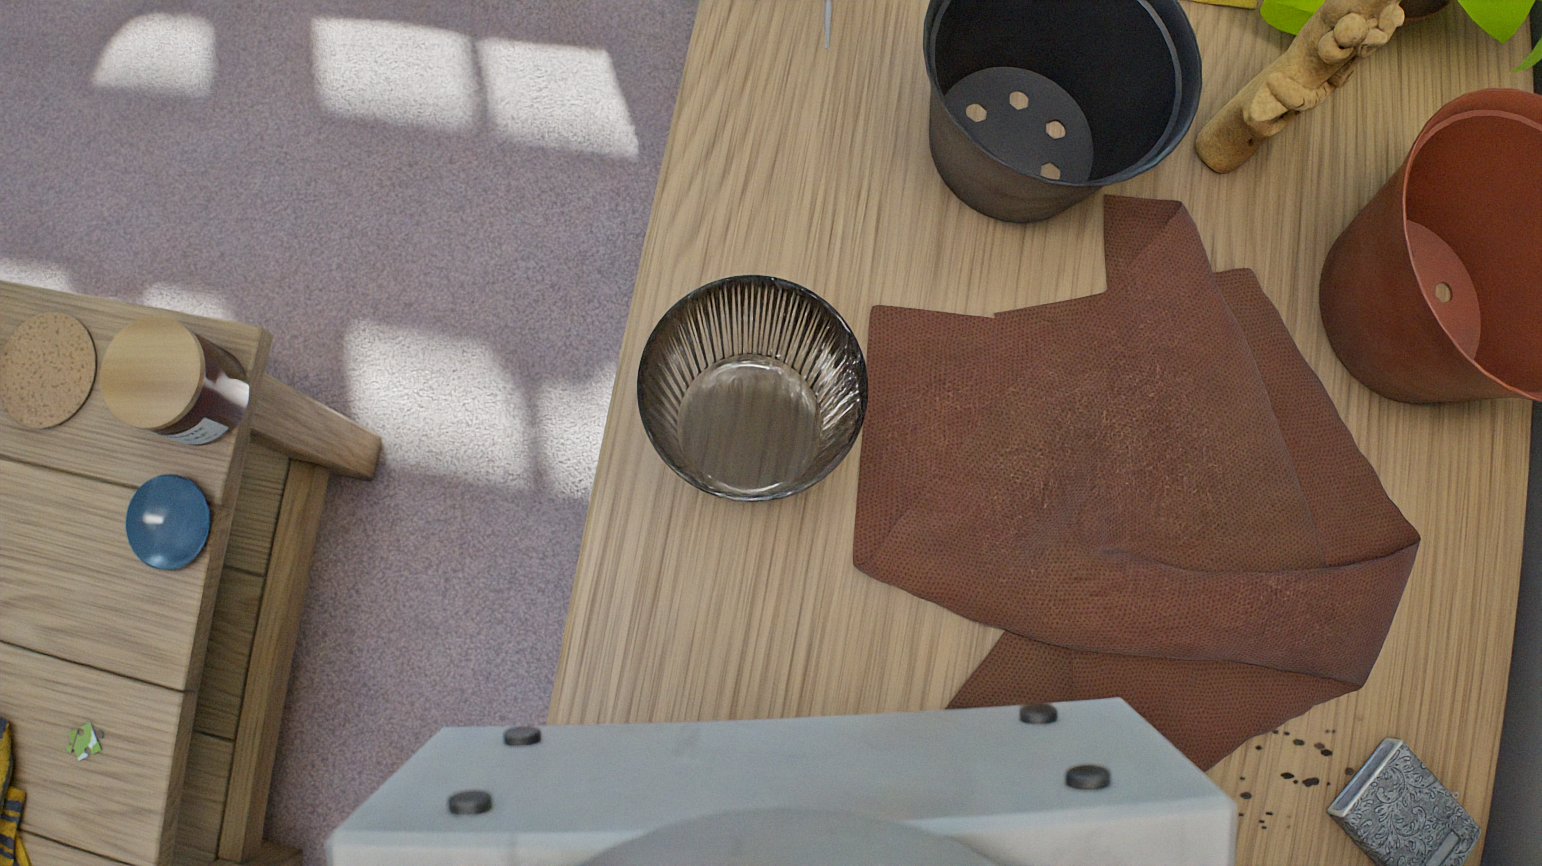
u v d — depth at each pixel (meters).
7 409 0.871
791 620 0.479
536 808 0.146
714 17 0.516
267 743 1.174
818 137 0.509
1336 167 0.517
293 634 1.209
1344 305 0.476
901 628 0.480
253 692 1.162
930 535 0.477
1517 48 0.532
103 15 1.401
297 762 1.279
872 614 0.481
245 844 1.141
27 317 0.888
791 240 0.502
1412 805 0.460
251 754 1.153
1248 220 0.511
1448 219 0.499
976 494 0.485
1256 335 0.494
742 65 0.513
